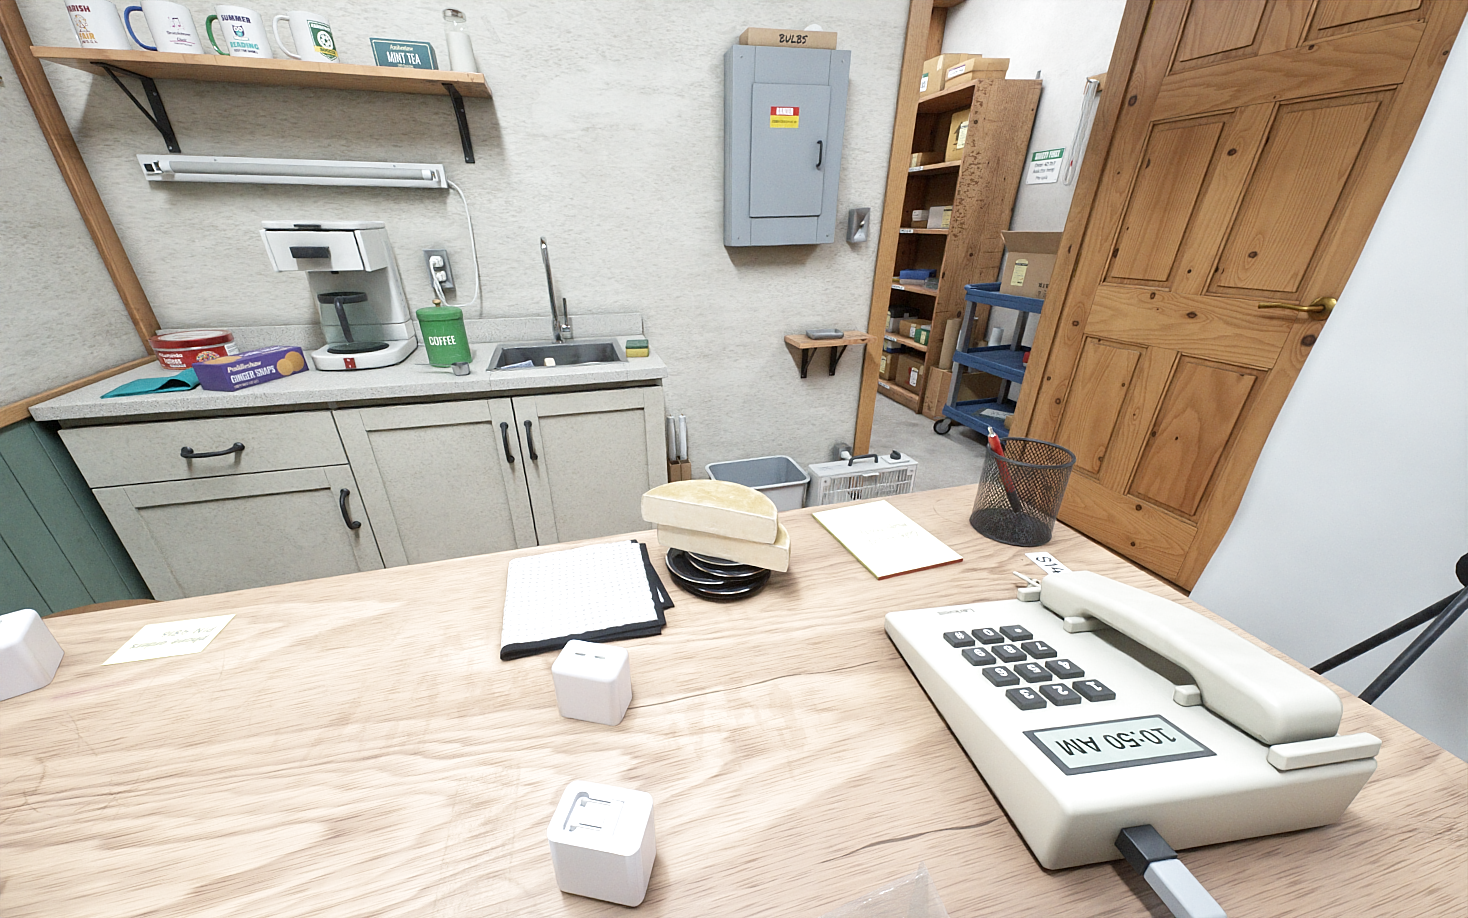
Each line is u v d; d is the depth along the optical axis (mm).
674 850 325
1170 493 2001
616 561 576
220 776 376
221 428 1268
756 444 2191
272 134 1445
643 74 1585
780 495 1970
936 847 327
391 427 1356
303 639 492
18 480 1130
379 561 1494
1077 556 595
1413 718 802
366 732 403
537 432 1452
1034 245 2668
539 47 1503
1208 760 313
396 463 1403
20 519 1123
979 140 3084
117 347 1424
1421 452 745
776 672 447
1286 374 1656
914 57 1735
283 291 1588
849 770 369
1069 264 2278
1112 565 580
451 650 475
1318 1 1505
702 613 513
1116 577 561
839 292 2009
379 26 1411
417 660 466
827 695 425
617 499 1607
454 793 360
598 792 306
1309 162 1559
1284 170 1609
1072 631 438
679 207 1751
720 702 420
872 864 318
